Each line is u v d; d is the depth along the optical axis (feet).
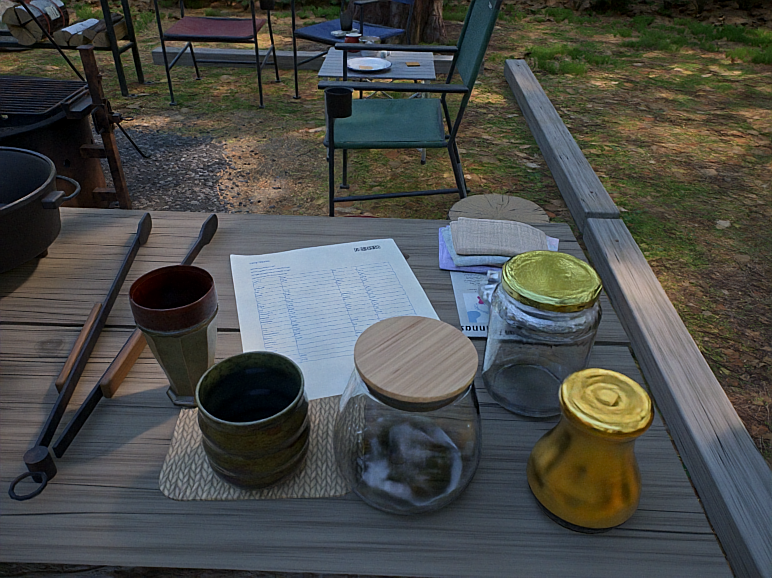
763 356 6.064
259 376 1.669
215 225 2.715
